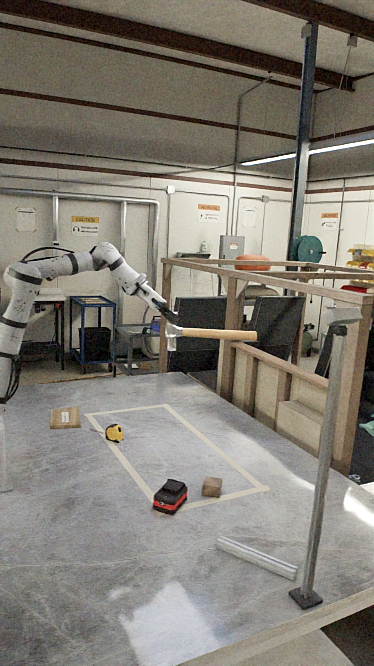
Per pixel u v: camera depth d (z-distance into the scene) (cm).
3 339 145.9
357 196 650.1
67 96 569.6
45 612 106.8
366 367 347.2
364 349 194.4
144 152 624.1
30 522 140.0
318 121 713.5
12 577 117.1
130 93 600.3
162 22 503.2
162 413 231.1
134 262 649.5
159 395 256.2
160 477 170.7
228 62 612.3
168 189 643.9
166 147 635.2
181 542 135.0
